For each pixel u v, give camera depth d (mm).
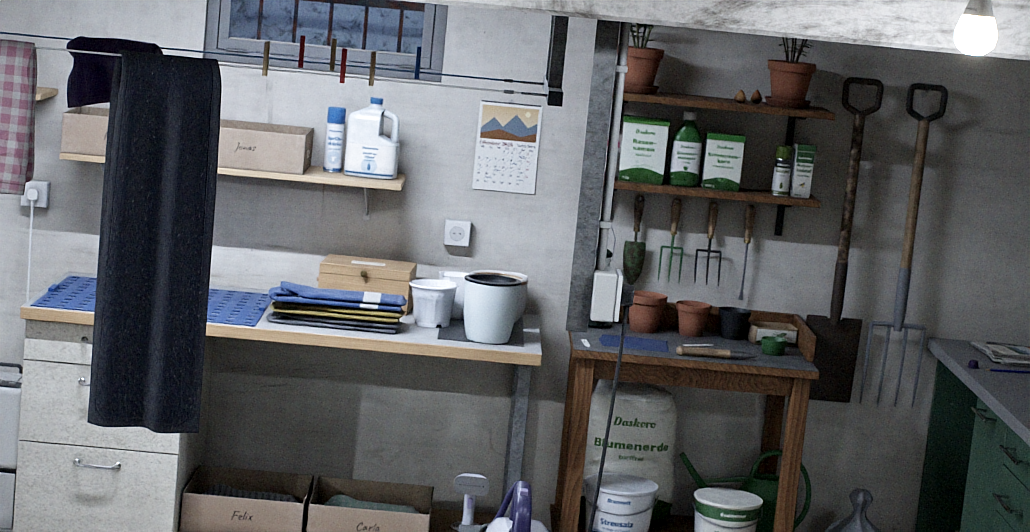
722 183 6857
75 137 6653
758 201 6807
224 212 6996
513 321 6471
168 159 4297
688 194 6802
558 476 7073
